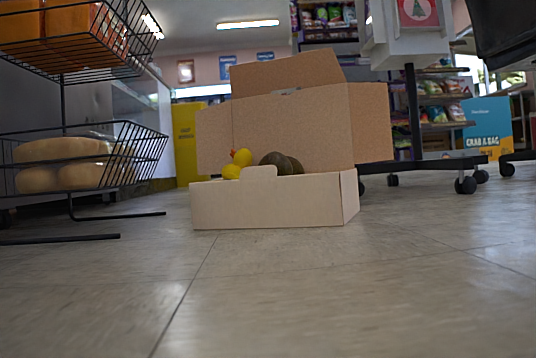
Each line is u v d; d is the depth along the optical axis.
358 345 0.223
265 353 0.224
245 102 0.961
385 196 1.129
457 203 0.814
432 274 0.344
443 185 1.320
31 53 0.805
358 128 0.855
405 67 1.231
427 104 3.639
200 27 7.623
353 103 0.862
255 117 0.950
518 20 1.221
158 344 0.245
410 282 0.329
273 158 0.767
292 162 0.842
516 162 2.747
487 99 3.648
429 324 0.239
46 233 0.875
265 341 0.241
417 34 1.135
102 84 1.810
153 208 1.413
